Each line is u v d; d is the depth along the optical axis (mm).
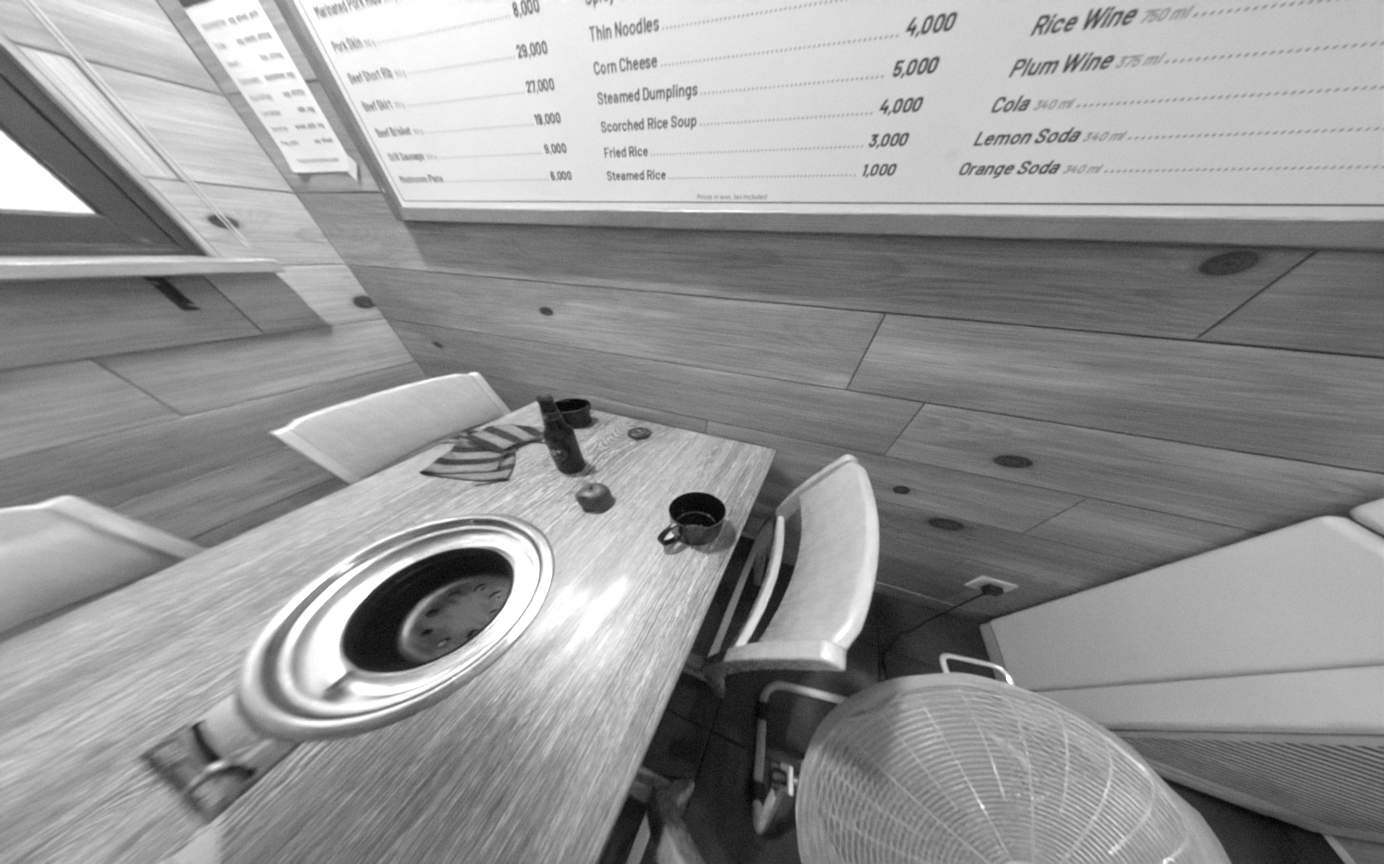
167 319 659
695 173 445
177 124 598
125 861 241
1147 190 325
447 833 258
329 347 890
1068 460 560
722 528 550
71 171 546
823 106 361
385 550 496
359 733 307
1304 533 482
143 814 261
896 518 817
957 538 791
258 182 696
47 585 424
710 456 738
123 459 672
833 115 363
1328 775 484
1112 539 641
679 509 552
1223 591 538
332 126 596
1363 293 332
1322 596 447
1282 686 450
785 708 819
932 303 467
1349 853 601
